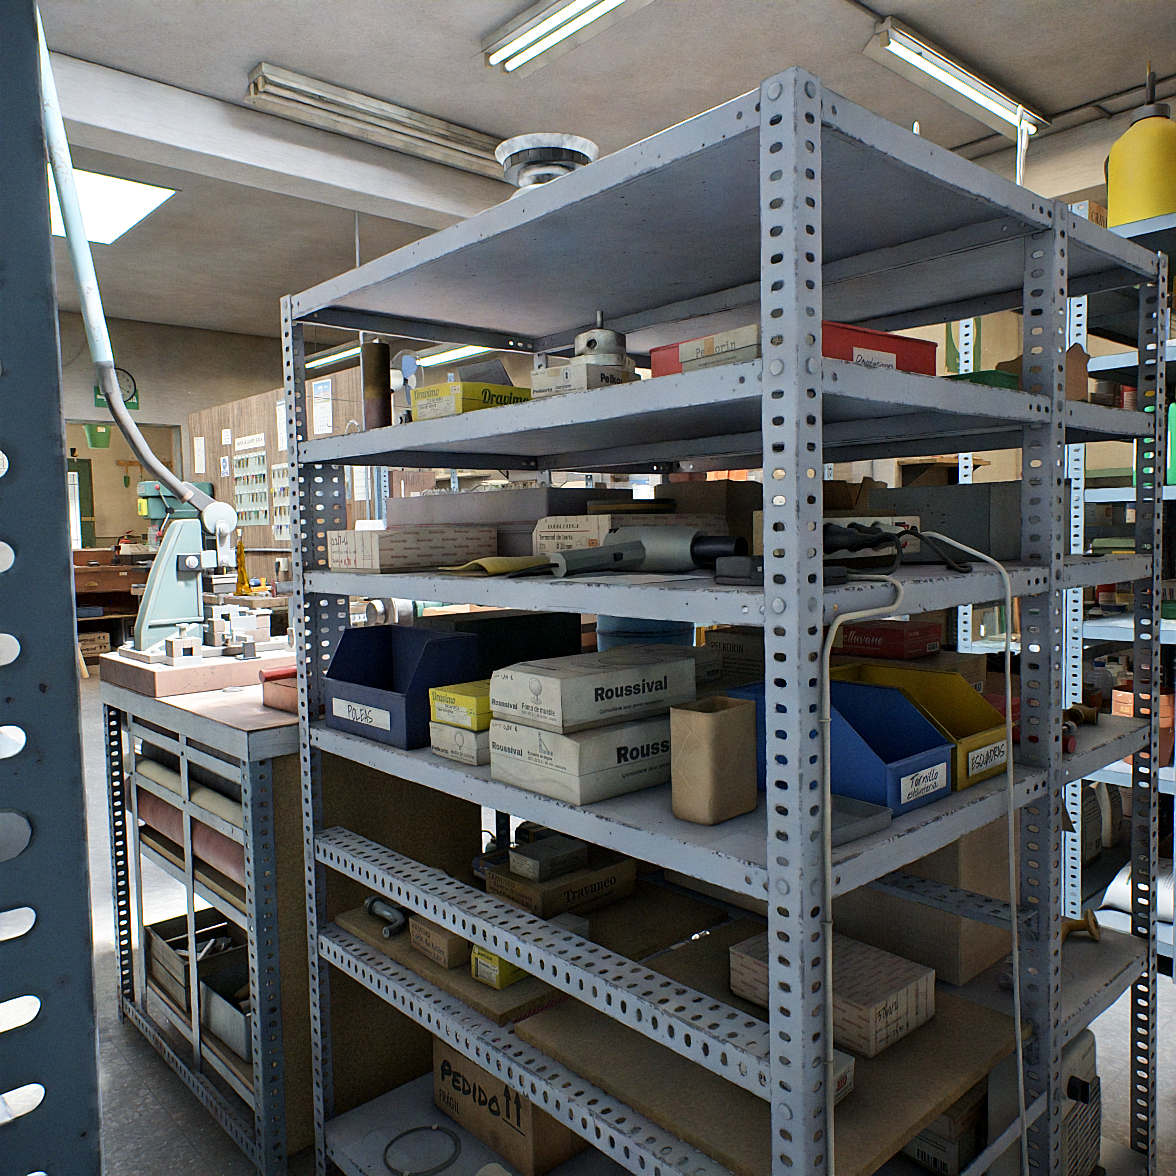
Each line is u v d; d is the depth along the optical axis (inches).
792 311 34.45
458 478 311.10
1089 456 220.99
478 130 160.44
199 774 84.26
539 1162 62.89
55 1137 10.57
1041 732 50.83
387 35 129.40
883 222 51.13
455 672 60.18
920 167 39.90
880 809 41.96
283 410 207.19
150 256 228.71
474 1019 54.72
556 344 78.04
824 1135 37.19
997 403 45.40
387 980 60.05
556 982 47.27
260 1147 67.94
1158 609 61.21
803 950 35.89
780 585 35.55
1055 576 50.33
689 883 73.31
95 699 276.34
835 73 143.35
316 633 68.07
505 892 67.65
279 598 169.54
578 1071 48.93
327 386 191.63
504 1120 64.67
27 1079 10.37
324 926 68.10
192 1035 82.25
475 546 63.75
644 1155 43.23
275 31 127.89
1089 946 62.39
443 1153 65.73
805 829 35.73
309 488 67.13
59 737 10.45
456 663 60.21
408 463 72.39
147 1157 72.31
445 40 131.00
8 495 10.05
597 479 262.18
